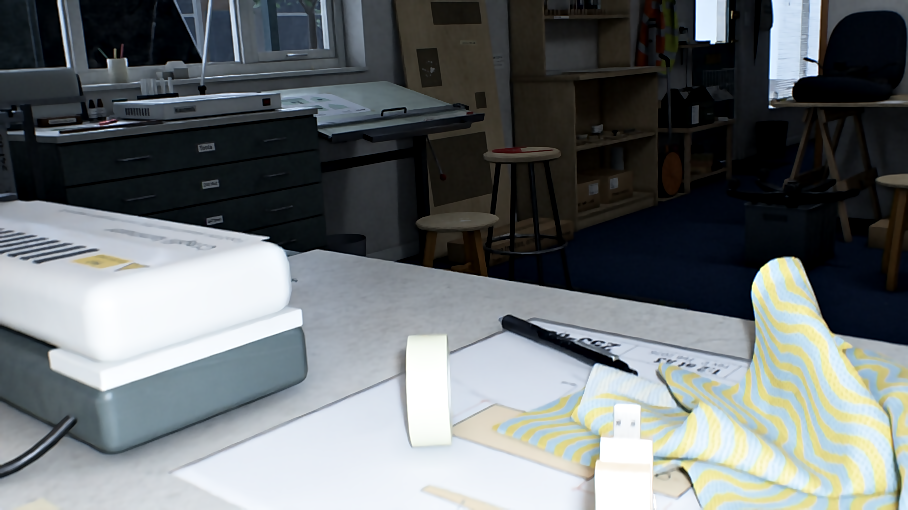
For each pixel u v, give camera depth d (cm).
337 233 447.7
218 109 315.9
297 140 331.4
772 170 719.4
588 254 471.1
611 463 27.4
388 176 469.7
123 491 41.9
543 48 516.3
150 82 348.2
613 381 48.0
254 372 50.0
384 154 410.4
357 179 453.6
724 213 559.1
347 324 65.8
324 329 64.9
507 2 526.5
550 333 57.7
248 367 49.6
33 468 44.8
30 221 61.7
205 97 324.0
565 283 417.1
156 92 347.6
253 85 400.5
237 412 50.5
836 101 464.7
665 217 556.5
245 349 49.5
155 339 45.3
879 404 39.1
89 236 55.2
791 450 41.1
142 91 346.1
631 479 26.9
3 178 266.9
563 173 524.8
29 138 259.8
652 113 584.0
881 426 37.4
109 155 277.6
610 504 27.4
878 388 39.9
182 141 295.9
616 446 28.9
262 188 322.1
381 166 465.1
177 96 354.3
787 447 41.3
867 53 486.6
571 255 470.9
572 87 508.7
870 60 484.8
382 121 377.5
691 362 54.4
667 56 651.1
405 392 52.1
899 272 405.8
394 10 457.8
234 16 407.9
